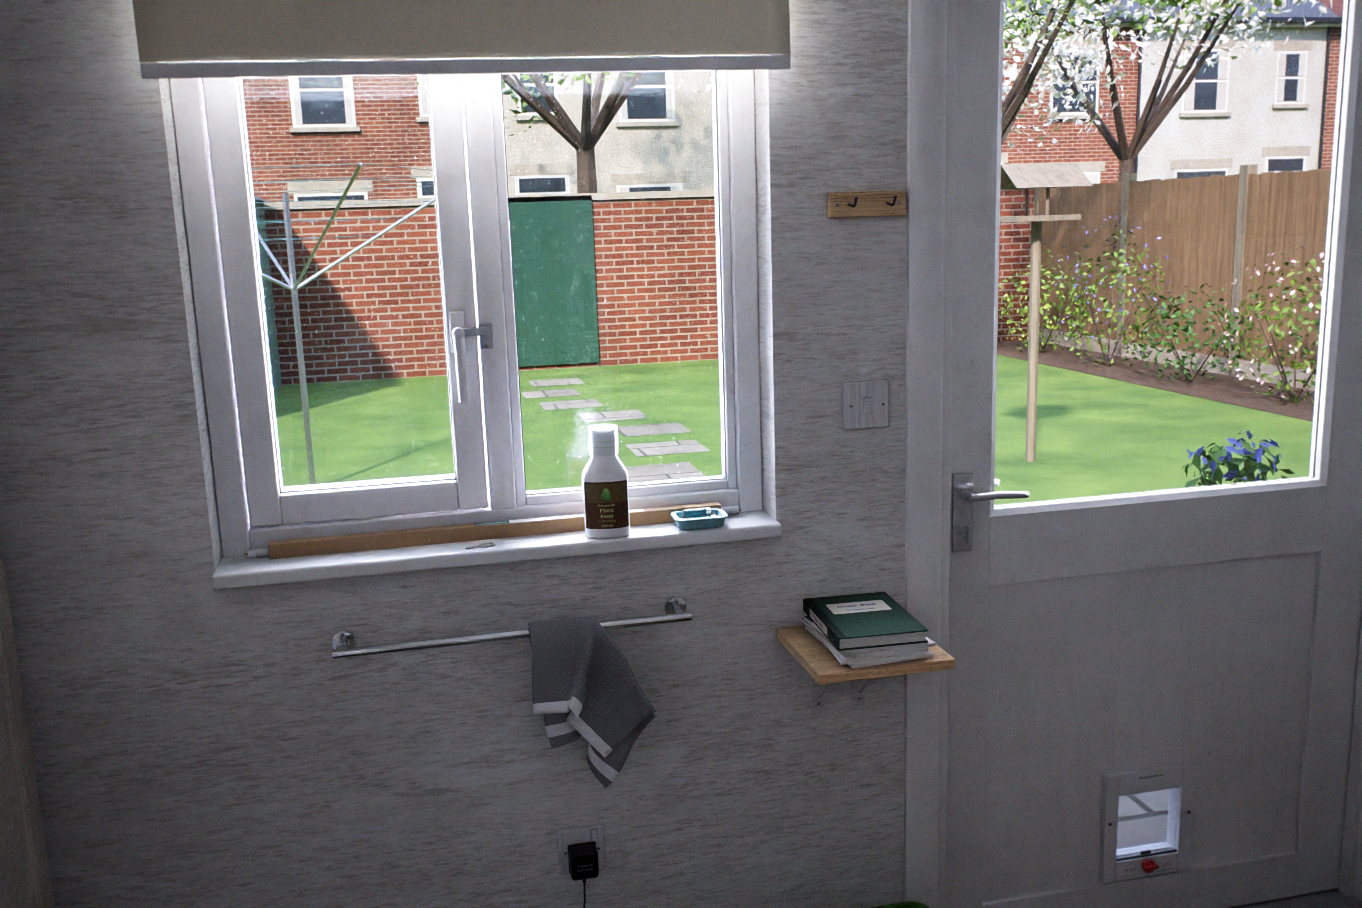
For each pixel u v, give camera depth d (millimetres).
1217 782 2577
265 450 1998
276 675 1993
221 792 2009
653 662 2138
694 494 2175
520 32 1829
